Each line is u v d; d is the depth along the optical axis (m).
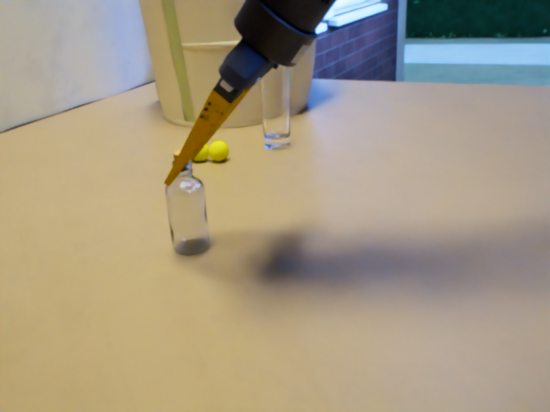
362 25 3.001
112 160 0.817
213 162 0.767
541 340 0.363
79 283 0.485
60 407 0.343
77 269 0.510
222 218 0.588
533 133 0.763
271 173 0.705
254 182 0.681
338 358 0.363
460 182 0.624
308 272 0.469
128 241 0.556
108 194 0.685
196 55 0.883
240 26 0.405
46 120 1.106
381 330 0.387
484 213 0.545
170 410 0.333
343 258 0.486
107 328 0.418
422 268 0.459
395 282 0.443
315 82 1.229
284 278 0.463
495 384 0.330
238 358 0.372
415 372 0.345
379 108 0.965
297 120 0.938
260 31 0.394
